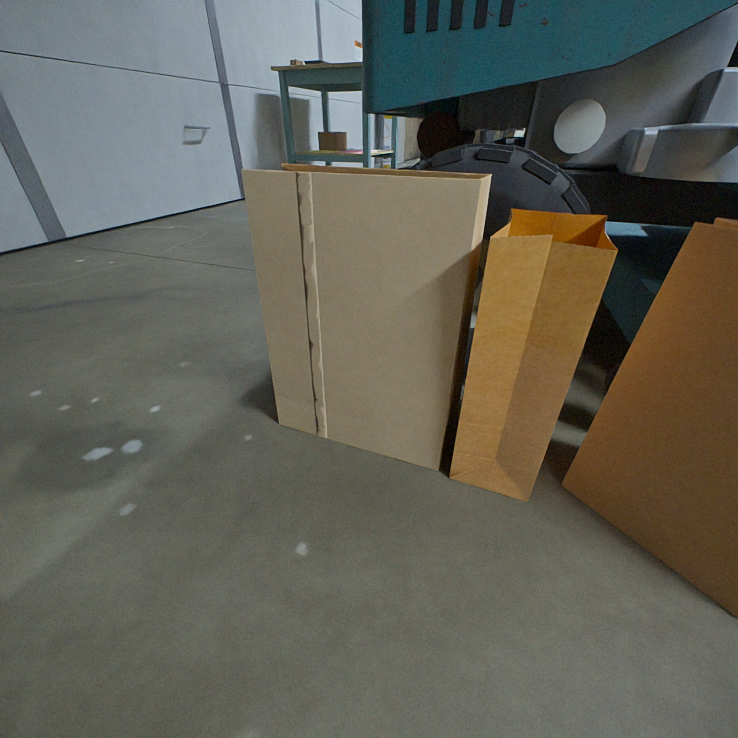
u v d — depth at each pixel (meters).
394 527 0.440
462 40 0.546
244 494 0.479
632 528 0.427
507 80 0.552
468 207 0.334
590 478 0.456
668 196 0.613
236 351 0.787
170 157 1.897
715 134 0.494
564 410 0.626
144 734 0.289
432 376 0.438
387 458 0.533
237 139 2.283
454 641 0.343
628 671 0.324
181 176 1.978
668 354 0.355
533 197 0.482
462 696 0.309
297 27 2.582
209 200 2.183
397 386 0.464
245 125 2.324
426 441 0.493
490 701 0.307
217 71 2.053
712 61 0.555
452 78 0.573
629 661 0.330
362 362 0.464
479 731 0.291
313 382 0.514
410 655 0.333
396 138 2.788
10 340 0.823
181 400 0.644
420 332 0.414
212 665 0.326
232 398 0.650
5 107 1.283
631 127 0.624
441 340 0.410
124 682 0.316
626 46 0.492
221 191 2.254
